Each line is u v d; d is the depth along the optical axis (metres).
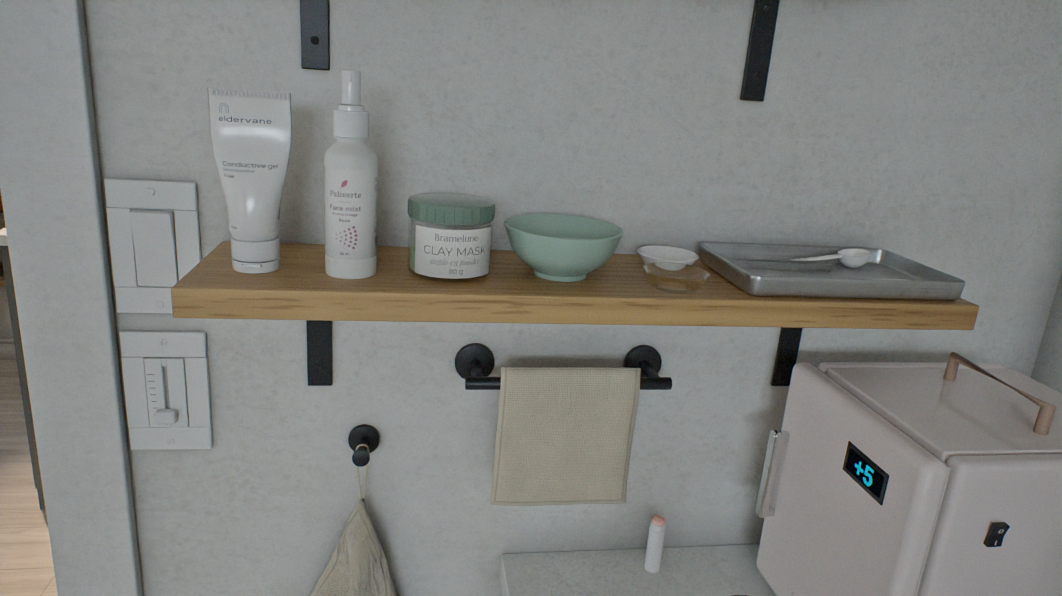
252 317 0.501
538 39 0.610
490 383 0.636
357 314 0.512
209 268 0.537
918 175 0.701
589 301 0.536
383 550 0.733
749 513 0.791
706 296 0.559
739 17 0.630
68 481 0.646
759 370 0.739
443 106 0.614
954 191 0.713
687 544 0.790
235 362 0.652
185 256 0.612
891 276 0.649
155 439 0.656
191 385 0.646
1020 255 0.746
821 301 0.569
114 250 0.602
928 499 0.501
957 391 0.624
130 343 0.627
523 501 0.666
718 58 0.638
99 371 0.621
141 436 0.653
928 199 0.711
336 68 0.592
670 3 0.618
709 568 0.756
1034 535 0.526
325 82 0.594
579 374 0.646
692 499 0.773
